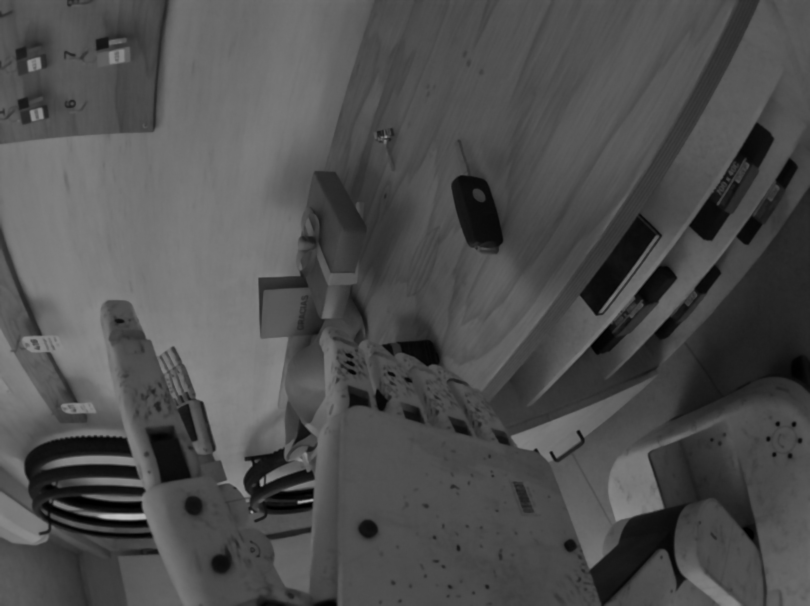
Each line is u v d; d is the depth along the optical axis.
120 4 0.312
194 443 0.525
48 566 1.248
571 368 0.823
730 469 0.646
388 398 0.144
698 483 0.716
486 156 0.369
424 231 0.473
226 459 1.291
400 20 0.473
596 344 0.788
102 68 0.358
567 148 0.285
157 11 0.343
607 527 1.162
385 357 0.186
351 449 0.099
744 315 0.801
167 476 0.075
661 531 0.462
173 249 0.624
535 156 0.315
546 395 0.744
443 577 0.077
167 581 1.851
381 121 0.559
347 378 0.140
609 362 0.820
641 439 0.761
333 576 0.073
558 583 0.086
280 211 0.663
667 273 0.655
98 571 1.741
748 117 0.328
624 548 0.481
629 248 0.491
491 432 0.150
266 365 0.965
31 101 0.317
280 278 0.671
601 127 0.255
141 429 0.080
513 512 0.104
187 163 0.528
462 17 0.378
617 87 0.236
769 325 0.734
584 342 0.589
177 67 0.420
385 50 0.501
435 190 0.449
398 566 0.075
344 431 0.103
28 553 1.097
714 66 0.176
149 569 1.856
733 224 0.554
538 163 0.313
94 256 0.556
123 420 0.087
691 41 0.178
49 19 0.271
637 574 0.385
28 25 0.257
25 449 0.822
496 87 0.347
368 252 0.615
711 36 0.164
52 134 0.377
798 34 0.188
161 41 0.384
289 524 2.505
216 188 0.580
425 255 0.474
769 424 0.477
